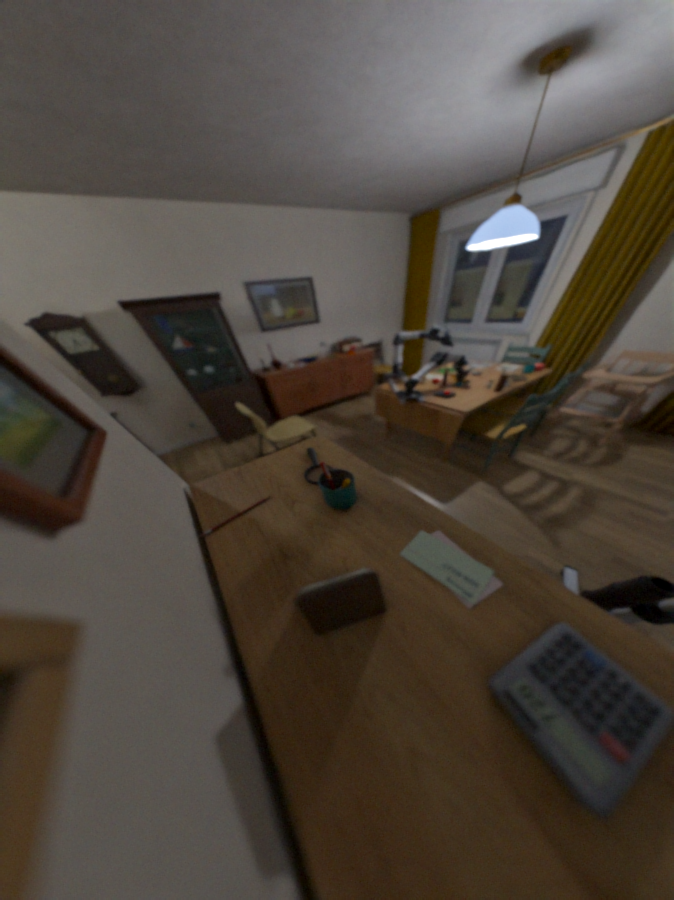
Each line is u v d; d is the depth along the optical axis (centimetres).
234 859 16.7
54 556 19.4
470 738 24.1
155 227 176.2
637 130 145.3
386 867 19.1
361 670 29.3
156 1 63.8
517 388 183.0
